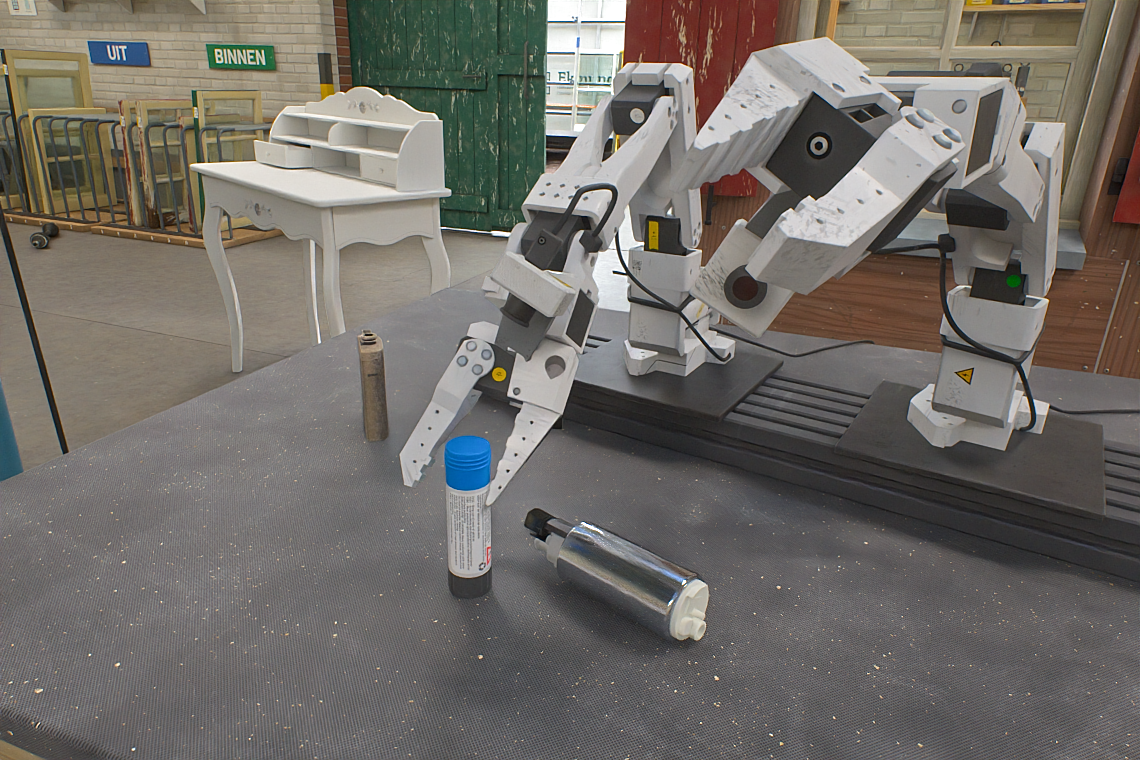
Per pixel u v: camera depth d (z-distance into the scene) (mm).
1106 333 2126
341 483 577
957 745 363
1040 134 394
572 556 445
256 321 3594
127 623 428
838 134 236
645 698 384
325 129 2807
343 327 2240
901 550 513
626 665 405
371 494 563
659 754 353
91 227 5337
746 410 622
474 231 5793
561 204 463
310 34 5350
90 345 3228
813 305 2394
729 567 489
